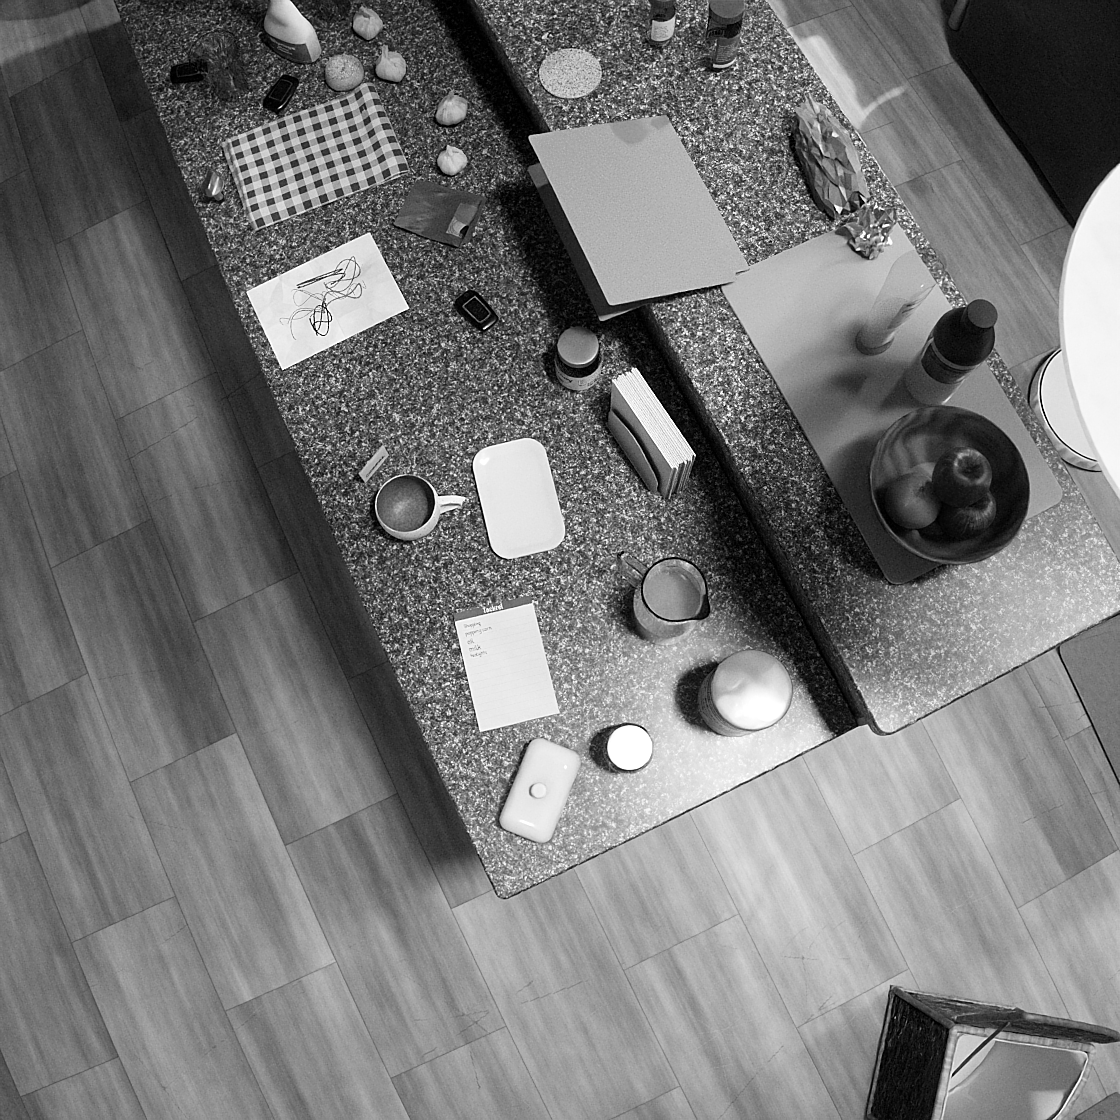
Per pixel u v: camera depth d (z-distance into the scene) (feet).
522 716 5.130
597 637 5.231
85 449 8.624
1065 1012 7.589
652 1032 7.625
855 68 9.297
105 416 8.683
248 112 5.891
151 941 7.793
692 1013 7.650
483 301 5.563
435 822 7.966
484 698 5.150
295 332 5.589
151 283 8.934
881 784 7.979
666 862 7.884
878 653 4.544
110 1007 7.687
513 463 5.398
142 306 8.889
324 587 8.352
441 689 5.188
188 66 5.922
